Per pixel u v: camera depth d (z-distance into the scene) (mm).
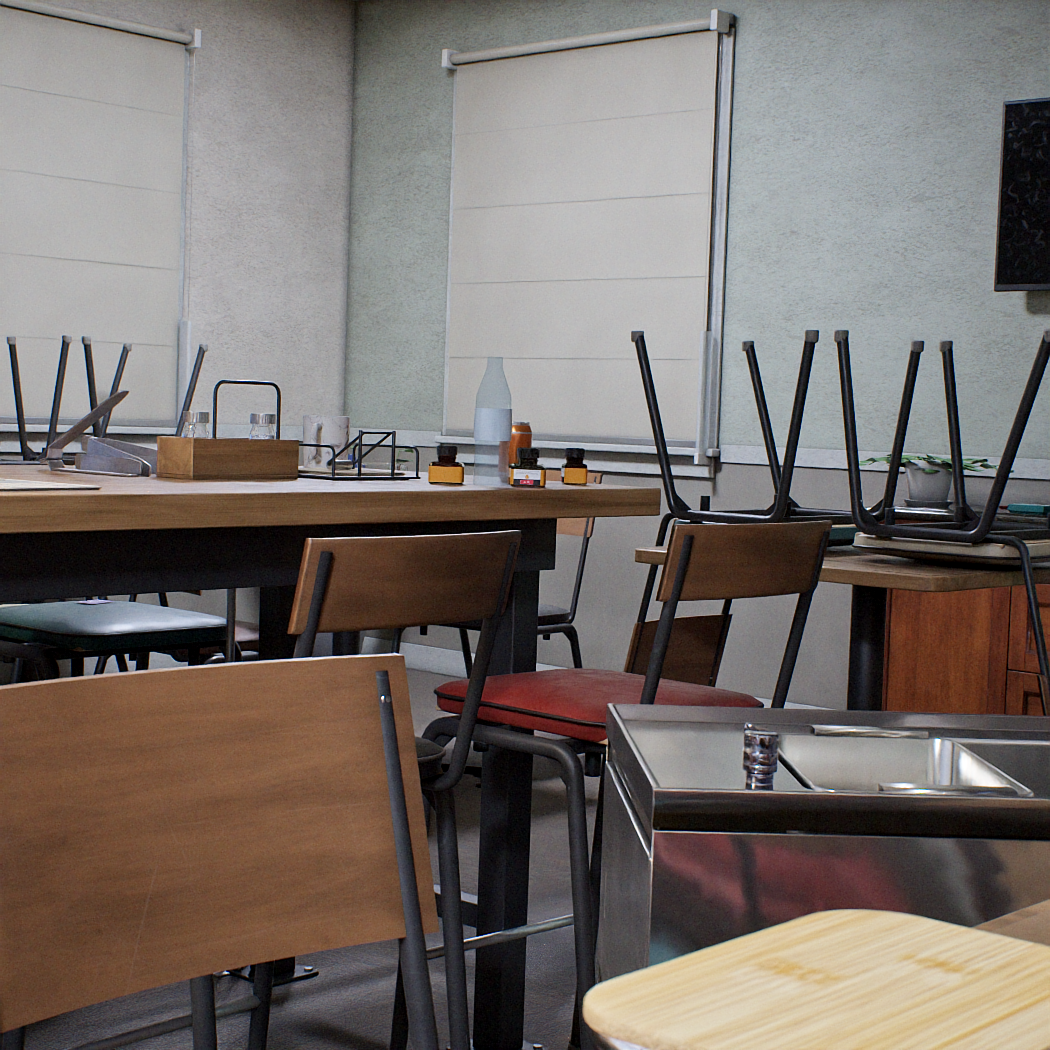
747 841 1321
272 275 7369
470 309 7143
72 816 1138
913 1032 653
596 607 6801
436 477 2898
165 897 1179
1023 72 5626
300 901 1249
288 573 2533
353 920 1272
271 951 1228
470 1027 3143
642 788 1378
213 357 7180
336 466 3009
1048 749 1648
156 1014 3153
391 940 3640
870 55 5981
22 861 1103
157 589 2373
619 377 6658
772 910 1325
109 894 1149
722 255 6370
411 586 1992
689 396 6450
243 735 1242
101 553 2307
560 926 2918
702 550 2394
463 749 2175
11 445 6534
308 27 7421
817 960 736
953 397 4191
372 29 7531
